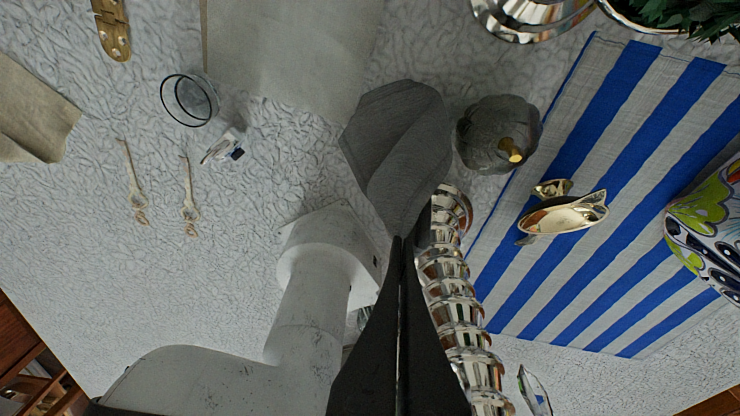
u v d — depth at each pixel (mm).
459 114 313
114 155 367
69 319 590
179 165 370
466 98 303
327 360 247
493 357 198
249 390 203
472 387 186
